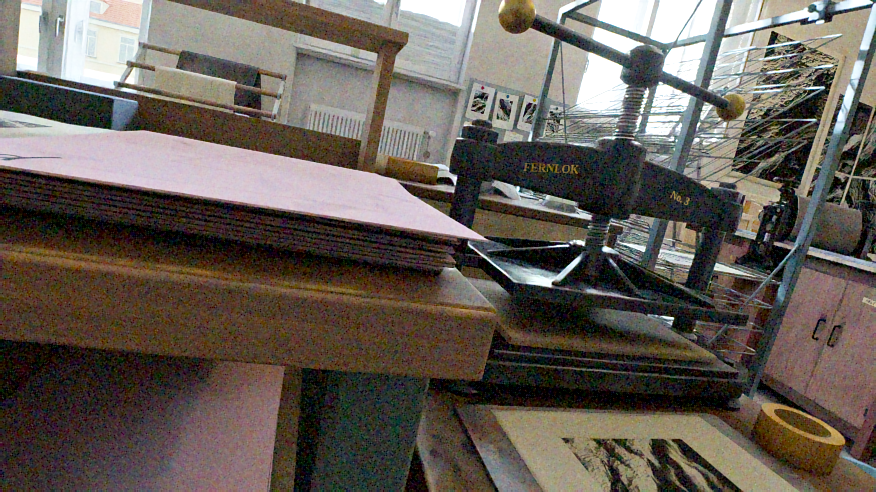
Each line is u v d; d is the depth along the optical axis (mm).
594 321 831
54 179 252
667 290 771
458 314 253
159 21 3050
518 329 702
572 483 491
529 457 522
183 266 225
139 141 425
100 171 240
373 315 241
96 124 712
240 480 491
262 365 734
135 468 472
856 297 2268
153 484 458
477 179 717
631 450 580
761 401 2601
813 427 685
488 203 1115
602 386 682
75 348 660
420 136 3697
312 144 918
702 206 844
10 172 245
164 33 3074
